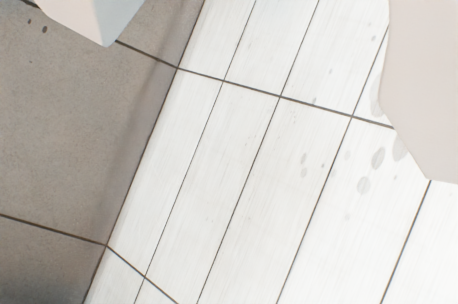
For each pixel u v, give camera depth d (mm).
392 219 844
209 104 1211
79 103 1260
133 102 1302
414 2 87
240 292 1009
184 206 1177
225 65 1210
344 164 930
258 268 996
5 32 1185
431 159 121
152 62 1304
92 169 1292
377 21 963
